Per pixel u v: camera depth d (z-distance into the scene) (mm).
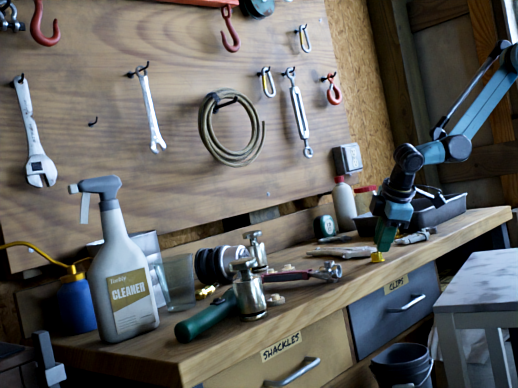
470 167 2481
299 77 1906
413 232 1553
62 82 1285
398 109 2546
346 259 1343
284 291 1122
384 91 2581
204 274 1347
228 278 1344
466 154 1115
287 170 1803
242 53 1721
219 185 1587
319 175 1917
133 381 907
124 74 1407
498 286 1142
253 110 1630
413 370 1767
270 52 1815
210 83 1611
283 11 1889
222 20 1677
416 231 1544
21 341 1299
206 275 1350
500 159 2386
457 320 1078
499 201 2440
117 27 1409
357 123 2397
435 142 1121
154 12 1499
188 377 793
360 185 2355
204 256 1357
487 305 1046
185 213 1489
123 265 983
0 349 759
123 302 976
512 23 2321
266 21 1820
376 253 1233
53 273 1372
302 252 1593
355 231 1820
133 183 1386
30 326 1165
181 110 1523
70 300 1101
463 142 1114
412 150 1100
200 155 1551
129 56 1424
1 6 1206
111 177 1011
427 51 2558
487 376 2022
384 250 1213
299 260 1465
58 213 1239
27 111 1183
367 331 1171
